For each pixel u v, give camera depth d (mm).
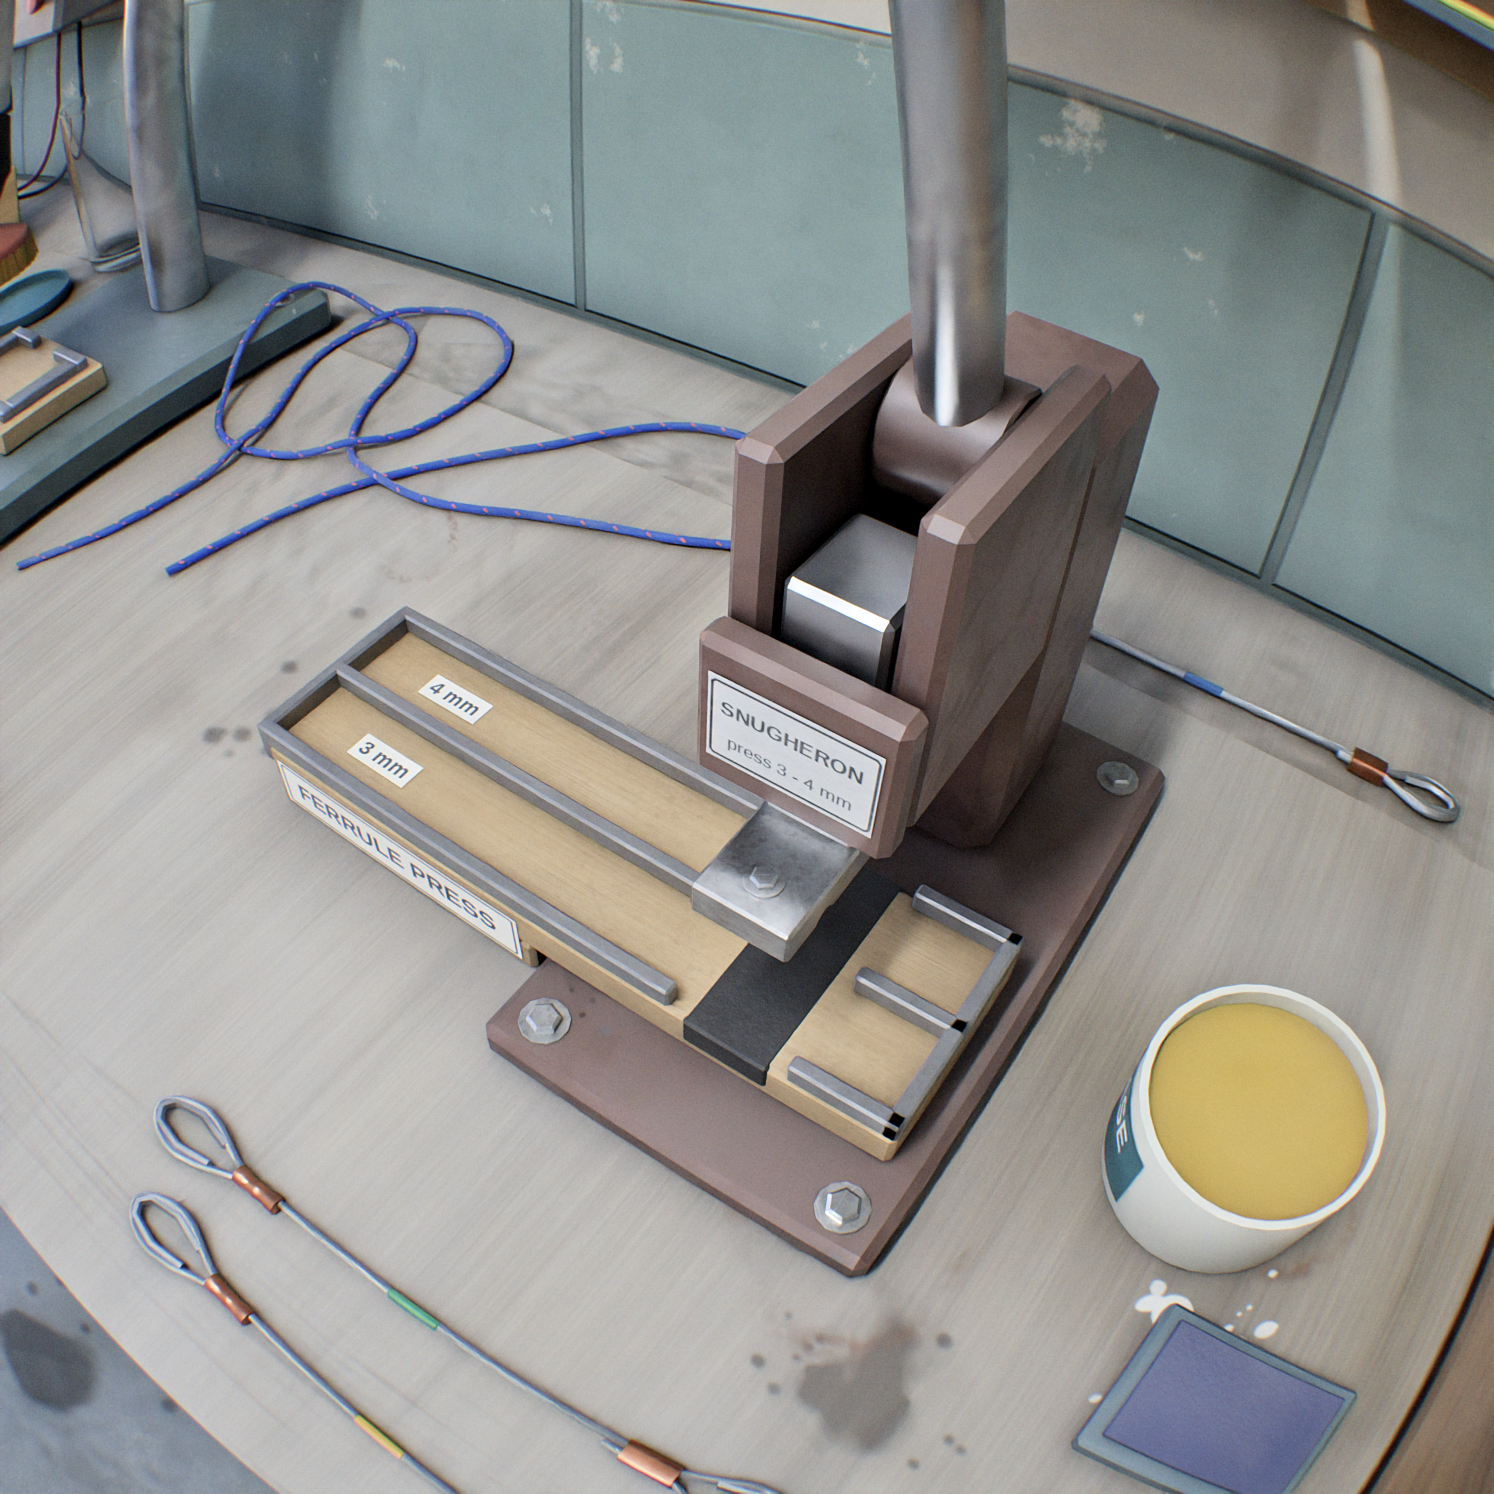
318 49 731
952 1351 339
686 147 634
